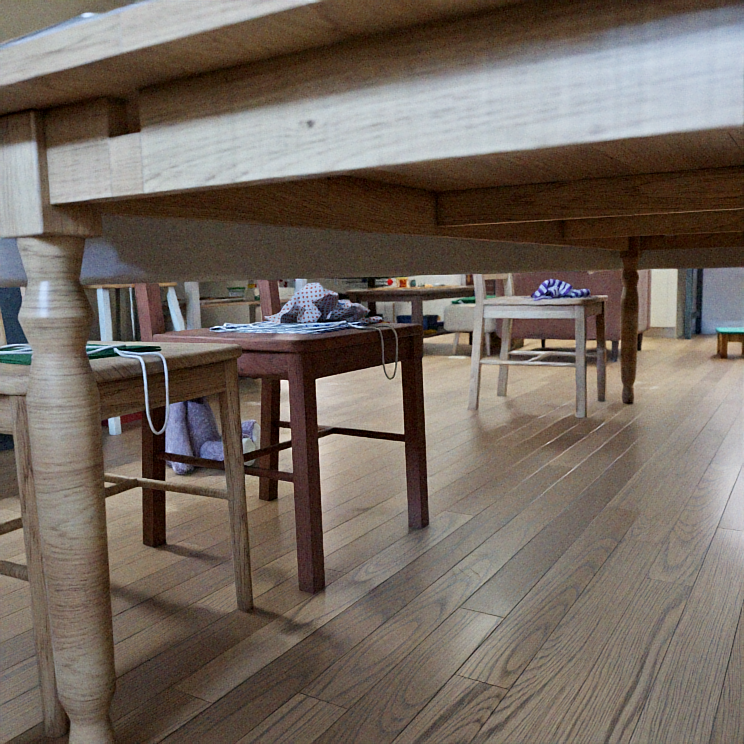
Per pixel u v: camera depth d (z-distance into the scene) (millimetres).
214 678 1042
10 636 1179
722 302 6236
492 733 901
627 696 971
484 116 479
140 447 2512
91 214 761
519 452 2310
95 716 811
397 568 1420
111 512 1809
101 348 1064
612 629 1155
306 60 545
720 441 2384
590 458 2213
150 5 519
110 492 1271
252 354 1351
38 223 713
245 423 2312
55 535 770
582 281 4504
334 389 3700
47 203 717
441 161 511
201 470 2188
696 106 414
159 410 1527
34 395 753
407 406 1615
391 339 1526
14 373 891
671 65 418
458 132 490
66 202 707
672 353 4893
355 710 957
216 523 1708
